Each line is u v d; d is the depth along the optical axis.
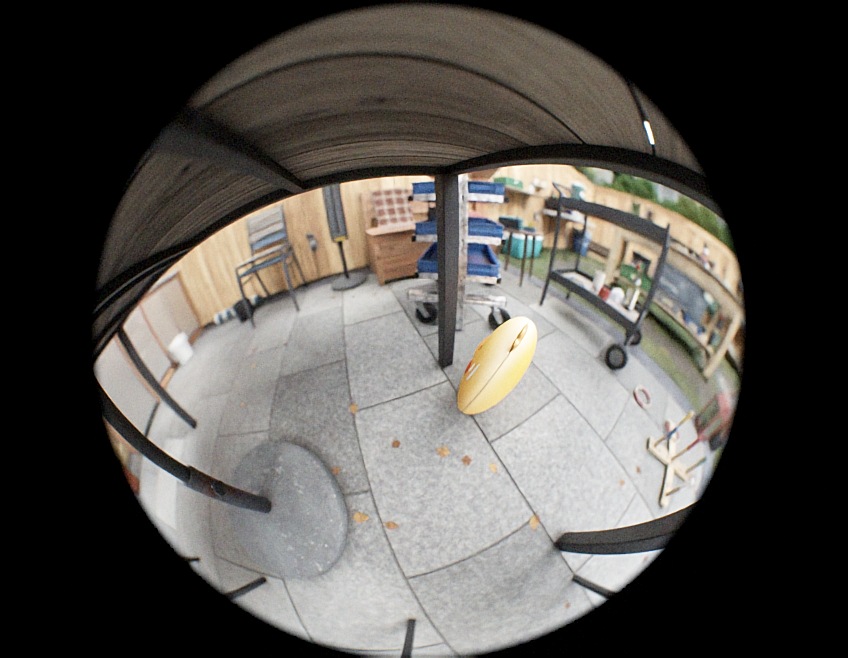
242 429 0.499
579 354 0.739
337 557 0.197
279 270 1.563
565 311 1.065
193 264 0.934
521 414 0.560
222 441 0.419
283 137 0.081
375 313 1.172
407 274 1.557
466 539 0.265
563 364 0.708
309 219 1.422
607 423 0.420
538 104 0.051
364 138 0.149
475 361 0.475
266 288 1.590
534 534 0.225
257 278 1.348
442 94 0.066
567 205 0.660
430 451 0.500
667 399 0.316
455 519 0.320
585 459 0.355
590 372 0.636
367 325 1.070
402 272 1.530
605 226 2.501
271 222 1.180
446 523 0.313
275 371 0.792
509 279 1.519
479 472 0.427
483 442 0.504
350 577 0.156
